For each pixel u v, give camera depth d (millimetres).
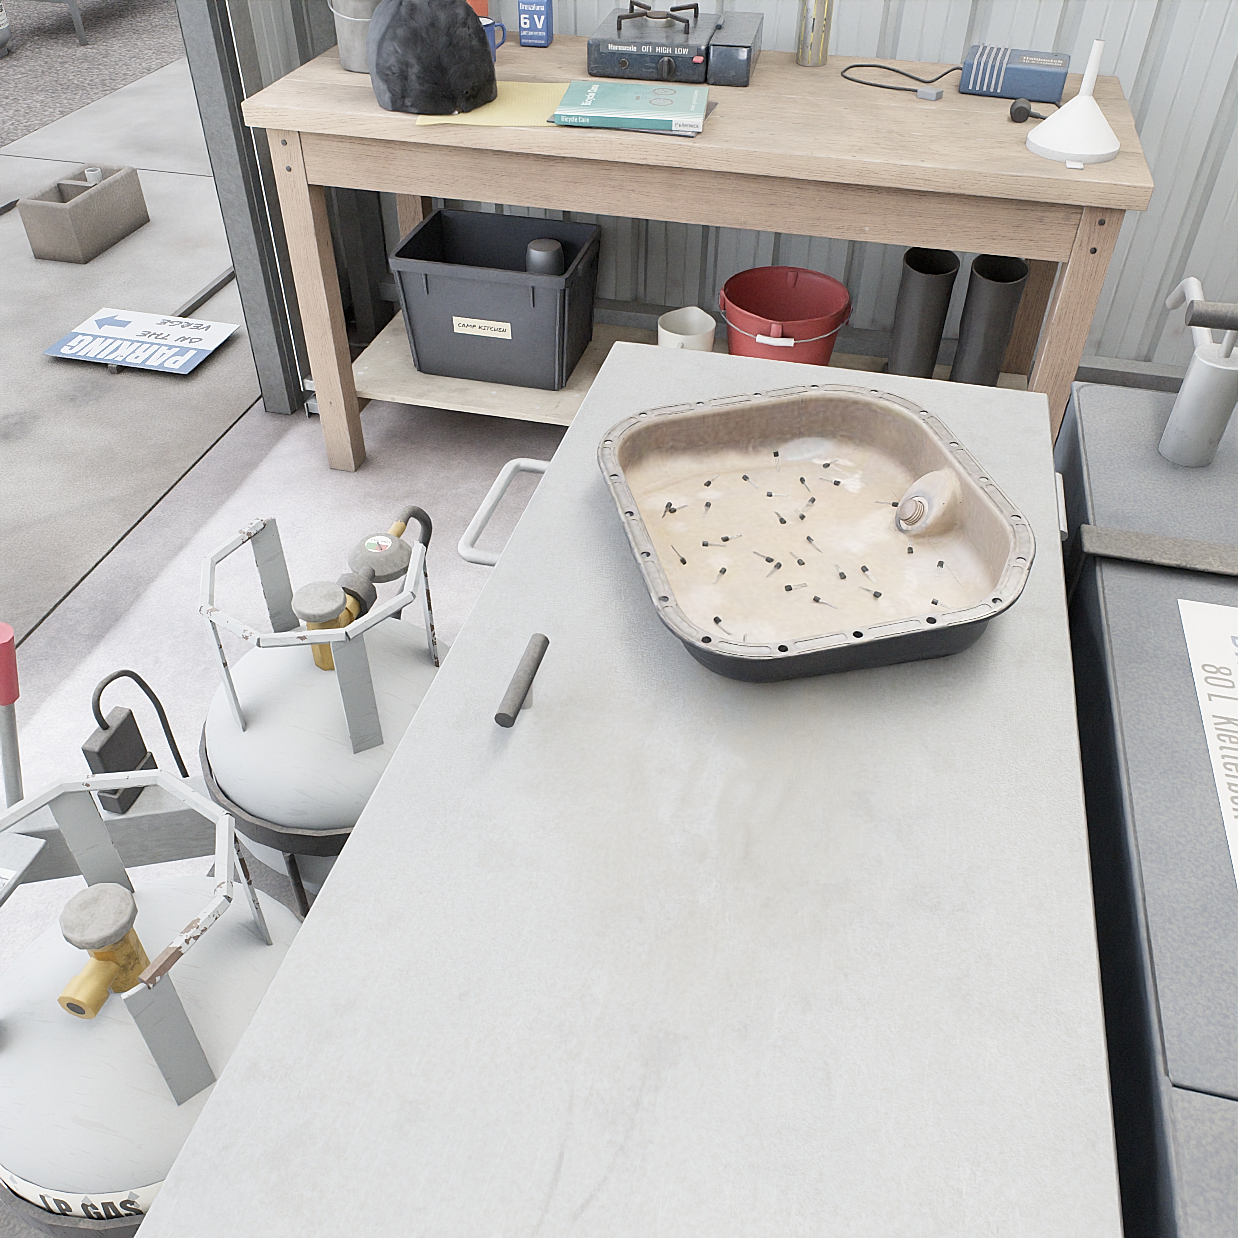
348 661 932
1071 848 680
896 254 2859
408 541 2545
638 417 957
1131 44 2448
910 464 967
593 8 2663
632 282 3088
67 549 2510
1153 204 2641
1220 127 2530
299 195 2318
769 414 982
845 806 704
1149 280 2751
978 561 874
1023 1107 558
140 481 2717
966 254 2817
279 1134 544
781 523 925
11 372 3118
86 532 2559
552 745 740
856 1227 515
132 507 2635
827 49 2419
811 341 2479
